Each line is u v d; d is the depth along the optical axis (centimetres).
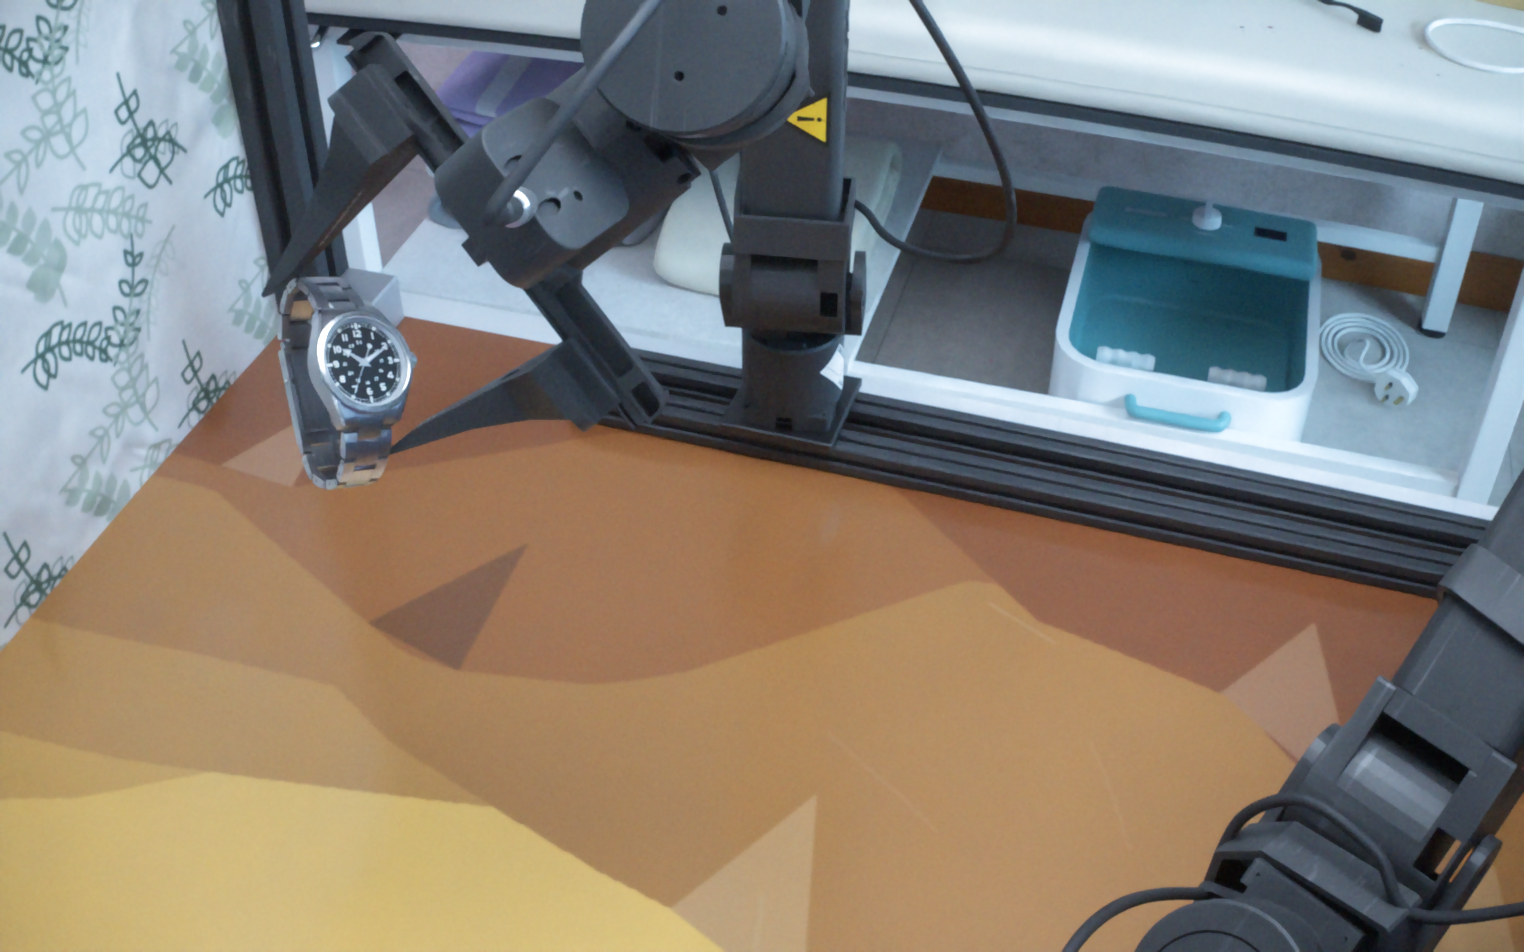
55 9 81.3
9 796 80.0
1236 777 81.2
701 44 47.7
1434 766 53.2
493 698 85.8
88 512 93.9
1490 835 52.8
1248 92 158.6
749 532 95.5
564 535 95.4
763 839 78.8
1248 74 158.1
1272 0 169.7
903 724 84.3
